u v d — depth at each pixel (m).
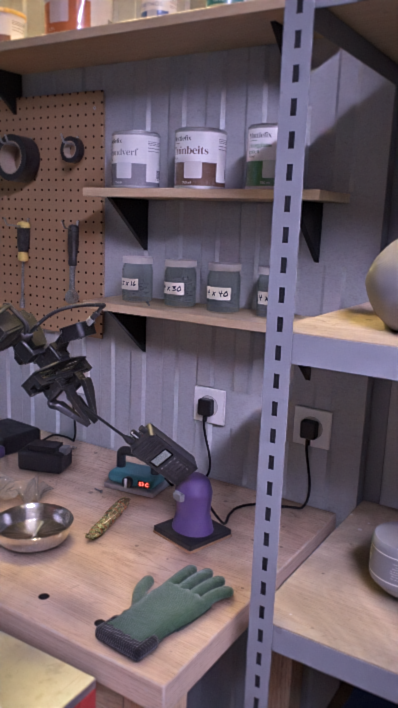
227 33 1.231
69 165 1.604
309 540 1.259
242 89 1.346
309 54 0.753
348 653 0.858
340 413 1.345
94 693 0.910
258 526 0.897
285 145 0.787
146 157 1.374
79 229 1.620
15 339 1.085
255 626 0.927
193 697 1.688
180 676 0.885
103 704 1.006
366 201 1.245
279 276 0.819
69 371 1.106
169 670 0.882
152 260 1.453
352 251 1.276
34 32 1.626
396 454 1.292
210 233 1.436
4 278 1.798
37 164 1.636
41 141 1.642
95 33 1.283
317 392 1.358
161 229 1.513
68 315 1.688
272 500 0.878
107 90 1.526
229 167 1.391
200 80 1.396
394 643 0.881
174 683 0.874
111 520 1.278
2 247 1.782
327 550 1.125
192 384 1.538
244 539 1.252
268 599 0.908
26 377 1.839
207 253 1.449
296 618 0.929
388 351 0.761
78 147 1.541
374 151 1.222
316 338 0.808
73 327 1.046
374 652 0.861
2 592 1.048
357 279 1.278
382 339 0.793
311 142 1.284
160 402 1.598
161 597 1.010
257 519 0.896
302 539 1.260
